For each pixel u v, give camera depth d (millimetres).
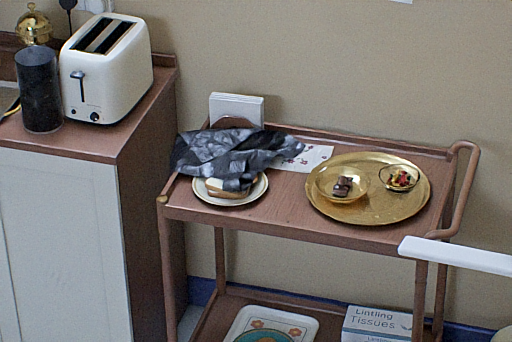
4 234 3418
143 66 3297
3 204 3359
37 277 3478
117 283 3390
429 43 3231
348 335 3592
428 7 3175
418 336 3149
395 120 3391
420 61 3268
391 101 3361
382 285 3725
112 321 3478
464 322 3714
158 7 3407
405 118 3378
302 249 3736
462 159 3399
